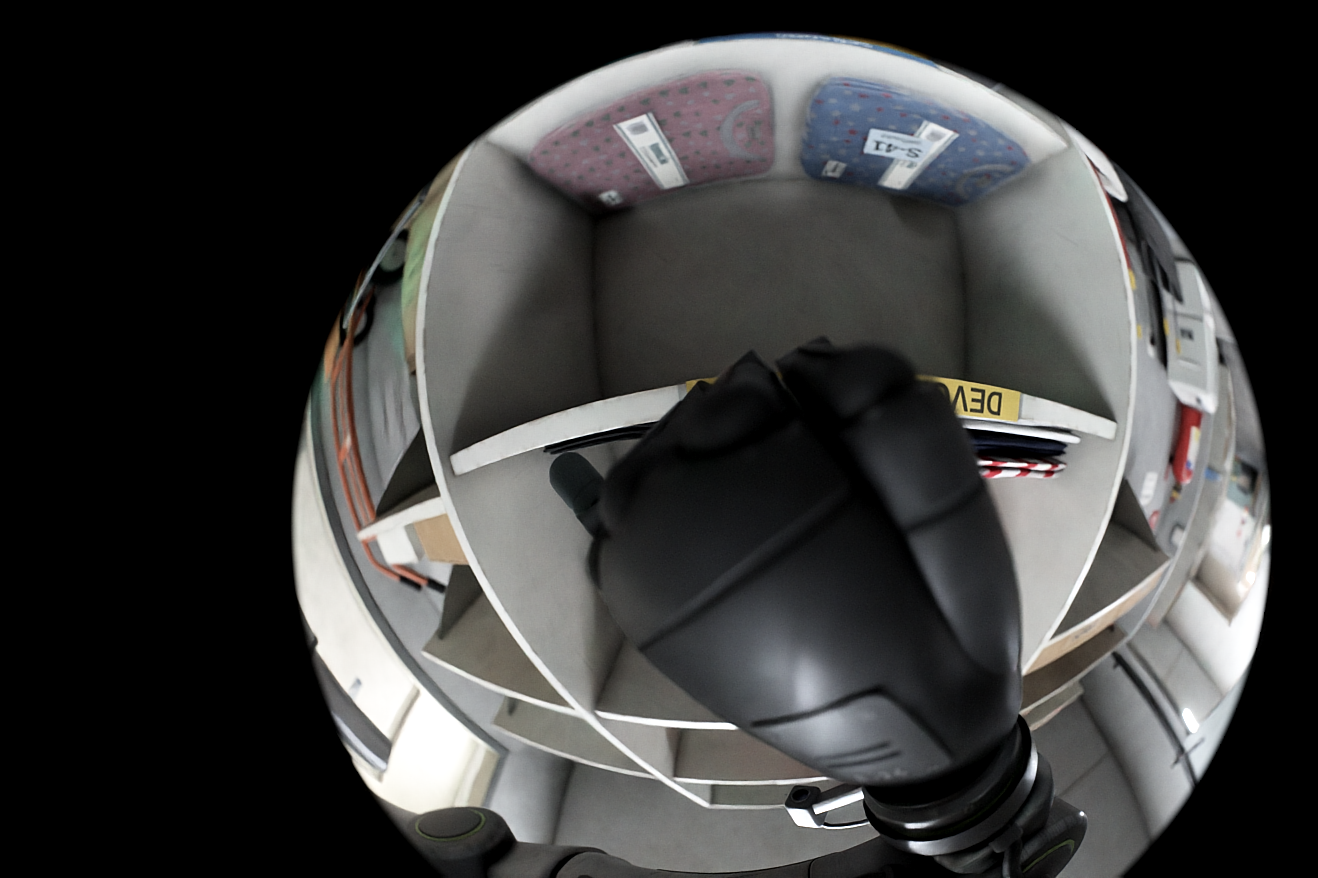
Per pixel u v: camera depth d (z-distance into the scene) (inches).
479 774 19.28
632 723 14.32
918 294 13.05
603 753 18.63
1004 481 13.72
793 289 13.00
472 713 24.06
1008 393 5.33
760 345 14.50
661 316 13.12
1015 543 13.12
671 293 12.51
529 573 8.84
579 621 11.83
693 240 10.97
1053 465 8.15
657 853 30.36
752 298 13.14
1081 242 3.19
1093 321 5.03
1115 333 4.18
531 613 8.57
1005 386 12.12
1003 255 8.11
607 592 2.07
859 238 11.34
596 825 32.66
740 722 2.19
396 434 11.35
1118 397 5.22
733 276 12.40
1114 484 6.31
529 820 22.16
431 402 3.70
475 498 6.17
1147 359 12.06
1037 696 19.05
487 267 3.80
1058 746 37.58
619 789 43.35
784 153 6.48
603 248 10.19
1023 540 12.45
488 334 5.37
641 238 10.37
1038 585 11.21
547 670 8.72
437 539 8.20
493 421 6.75
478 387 5.66
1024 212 4.89
